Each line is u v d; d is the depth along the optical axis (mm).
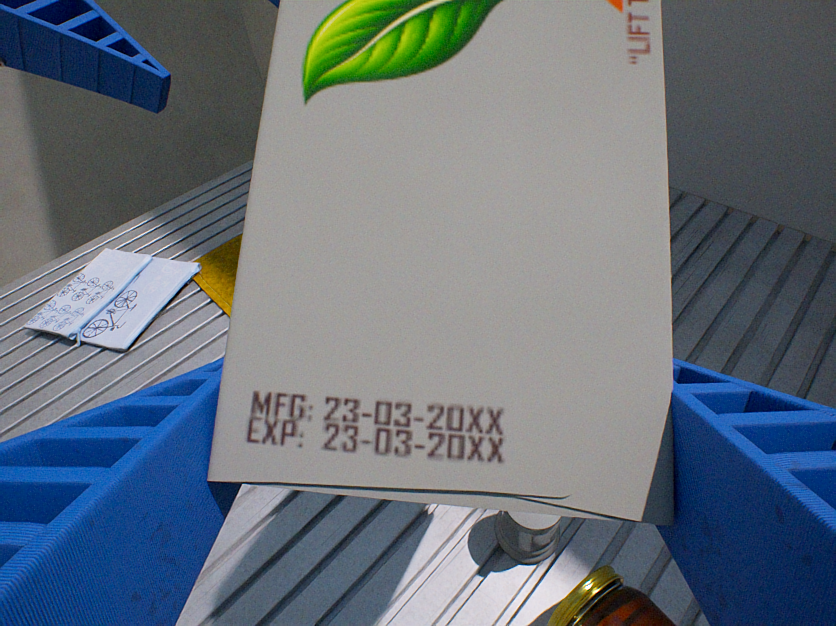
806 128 630
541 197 78
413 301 77
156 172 1733
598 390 72
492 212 78
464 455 72
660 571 423
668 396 71
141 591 57
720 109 693
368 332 77
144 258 772
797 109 626
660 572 422
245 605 424
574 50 83
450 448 72
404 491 72
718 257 683
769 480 50
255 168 84
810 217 687
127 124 1592
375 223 80
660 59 82
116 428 66
